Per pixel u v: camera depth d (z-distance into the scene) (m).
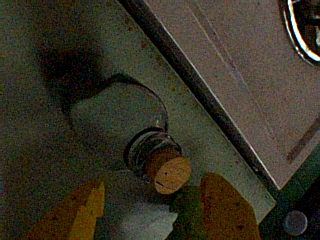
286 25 0.255
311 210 2.500
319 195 2.509
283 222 2.549
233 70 0.242
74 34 0.179
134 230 0.272
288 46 0.270
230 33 0.230
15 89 0.173
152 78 0.219
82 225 0.092
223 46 0.231
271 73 0.272
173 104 0.238
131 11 0.213
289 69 0.284
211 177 0.103
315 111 0.339
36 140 0.193
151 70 0.216
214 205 0.088
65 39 0.178
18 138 0.186
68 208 0.089
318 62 0.299
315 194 2.535
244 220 0.081
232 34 0.231
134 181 0.249
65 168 0.212
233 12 0.224
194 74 0.227
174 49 0.212
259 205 0.370
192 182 0.286
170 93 0.233
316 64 0.299
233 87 0.245
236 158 0.306
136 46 0.203
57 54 0.179
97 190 0.101
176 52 0.215
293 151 0.343
